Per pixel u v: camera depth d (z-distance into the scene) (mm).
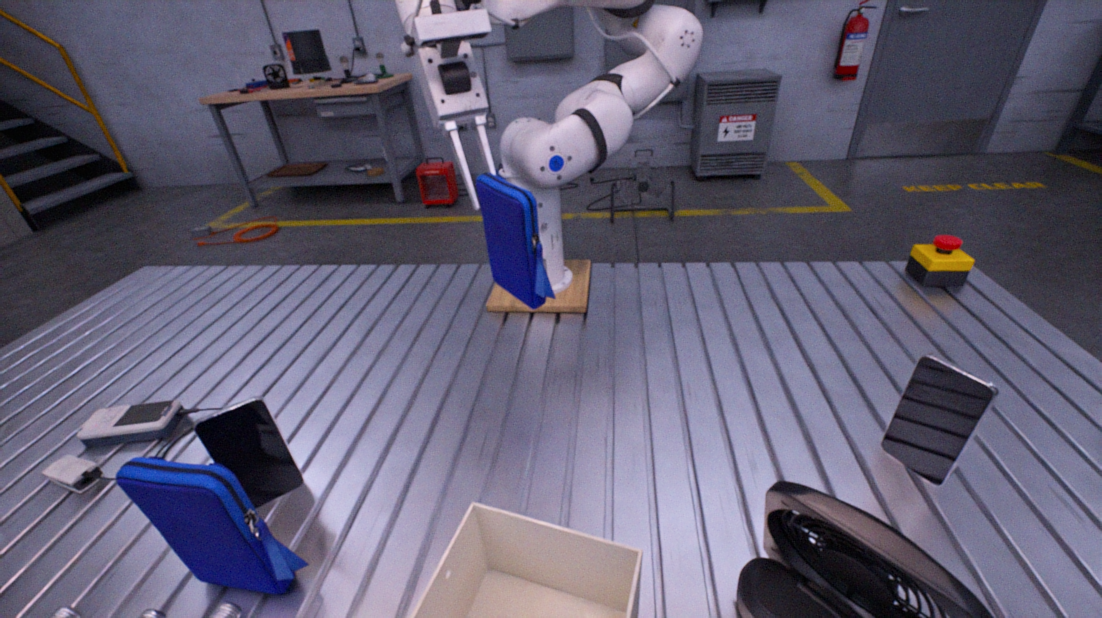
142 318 1014
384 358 831
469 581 460
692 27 774
